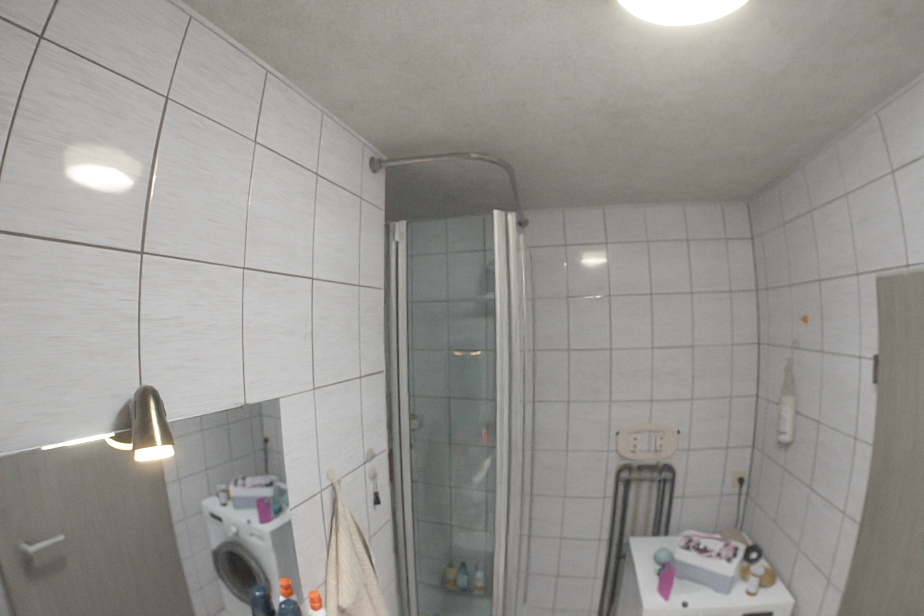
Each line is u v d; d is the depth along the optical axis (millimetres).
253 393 620
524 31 581
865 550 542
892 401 552
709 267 1478
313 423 778
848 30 384
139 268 420
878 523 523
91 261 351
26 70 242
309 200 796
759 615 805
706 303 1477
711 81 647
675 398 1502
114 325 381
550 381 1708
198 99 494
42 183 284
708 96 706
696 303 1494
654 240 1575
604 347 1632
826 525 743
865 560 532
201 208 522
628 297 1606
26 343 270
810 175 906
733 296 1432
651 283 1572
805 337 1004
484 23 565
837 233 803
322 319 836
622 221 1630
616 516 1529
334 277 887
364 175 1028
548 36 590
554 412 1692
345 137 931
